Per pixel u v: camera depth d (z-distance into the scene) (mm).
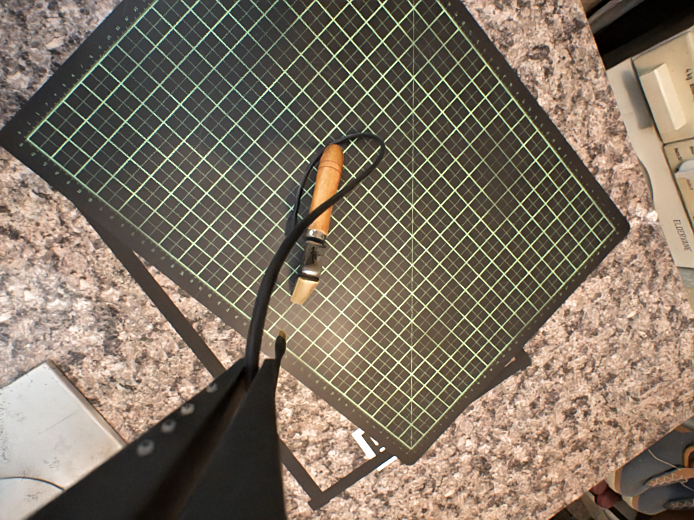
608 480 837
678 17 661
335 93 306
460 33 317
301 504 367
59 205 286
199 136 293
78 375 309
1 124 270
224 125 295
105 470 52
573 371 402
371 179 324
